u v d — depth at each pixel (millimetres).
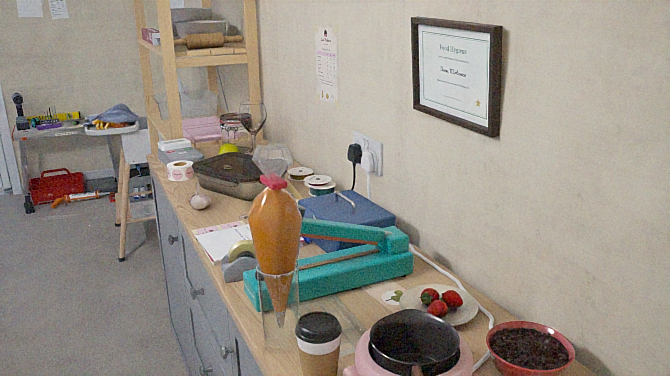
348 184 1575
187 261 1519
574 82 814
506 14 917
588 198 824
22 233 3296
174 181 1701
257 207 818
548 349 820
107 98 4014
